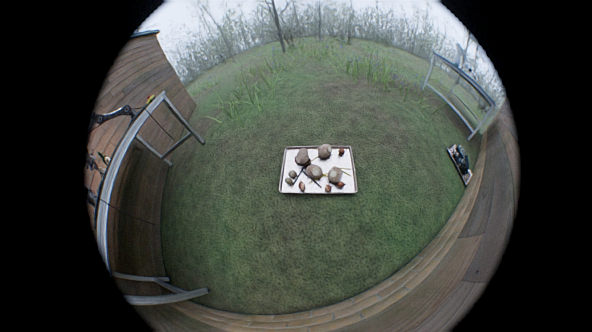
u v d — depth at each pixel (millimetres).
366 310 243
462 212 321
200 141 1078
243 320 289
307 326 248
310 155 832
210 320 201
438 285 115
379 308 217
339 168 708
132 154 453
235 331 175
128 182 372
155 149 855
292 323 282
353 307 302
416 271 295
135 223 349
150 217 587
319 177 739
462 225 243
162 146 996
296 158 744
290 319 319
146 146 648
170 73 926
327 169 767
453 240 237
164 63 658
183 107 1499
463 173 530
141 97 447
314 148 850
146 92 514
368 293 363
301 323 275
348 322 210
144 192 592
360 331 137
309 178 755
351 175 727
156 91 721
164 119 1021
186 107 1598
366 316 206
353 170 728
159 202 793
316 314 332
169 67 837
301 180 755
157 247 516
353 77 1420
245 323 262
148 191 658
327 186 675
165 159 976
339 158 793
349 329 168
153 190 741
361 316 219
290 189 737
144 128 629
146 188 634
